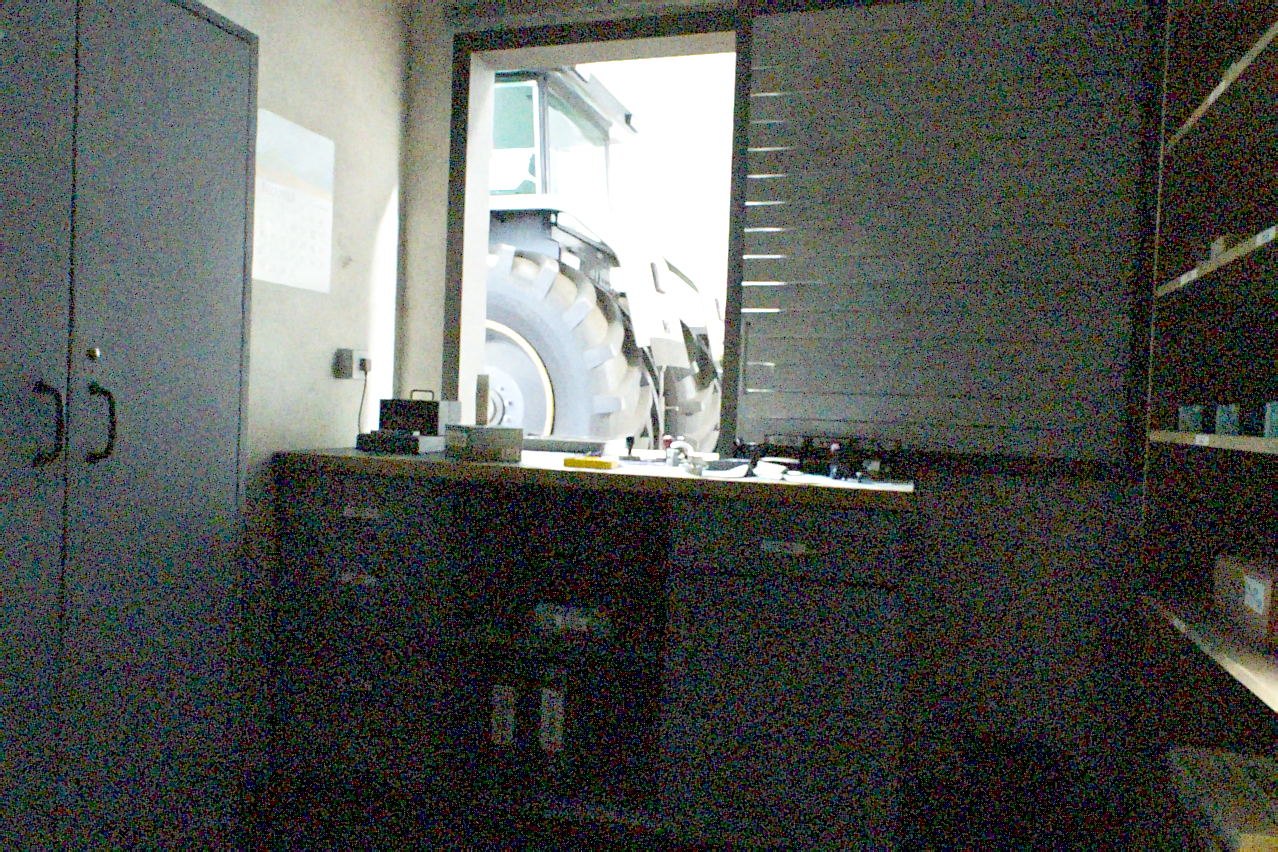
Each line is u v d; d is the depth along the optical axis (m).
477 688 2.486
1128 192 2.414
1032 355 2.481
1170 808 1.826
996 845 2.277
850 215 2.616
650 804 2.333
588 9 2.830
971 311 2.528
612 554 2.848
